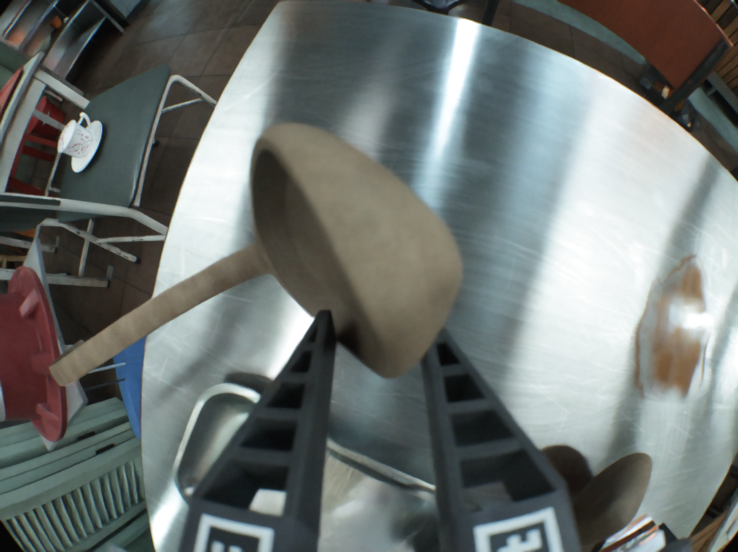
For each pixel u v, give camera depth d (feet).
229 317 0.615
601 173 0.580
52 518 0.814
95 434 2.203
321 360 0.276
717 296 0.519
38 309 0.603
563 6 3.176
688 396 0.508
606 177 0.579
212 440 0.591
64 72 2.959
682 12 0.472
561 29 3.143
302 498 0.166
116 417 2.632
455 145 0.609
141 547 1.769
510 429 0.191
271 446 0.237
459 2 2.740
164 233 2.205
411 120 0.619
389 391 0.582
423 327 0.180
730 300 0.509
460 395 0.263
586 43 3.100
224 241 0.628
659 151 0.569
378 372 0.288
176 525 0.585
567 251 0.576
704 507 0.404
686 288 0.535
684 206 0.552
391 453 0.571
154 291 0.635
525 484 0.174
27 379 0.490
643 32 0.810
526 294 0.577
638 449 0.515
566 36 3.129
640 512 0.352
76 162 1.829
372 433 0.577
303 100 0.641
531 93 0.606
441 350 0.288
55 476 1.135
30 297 0.589
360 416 0.581
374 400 0.582
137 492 2.346
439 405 0.220
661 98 2.723
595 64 3.067
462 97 0.616
